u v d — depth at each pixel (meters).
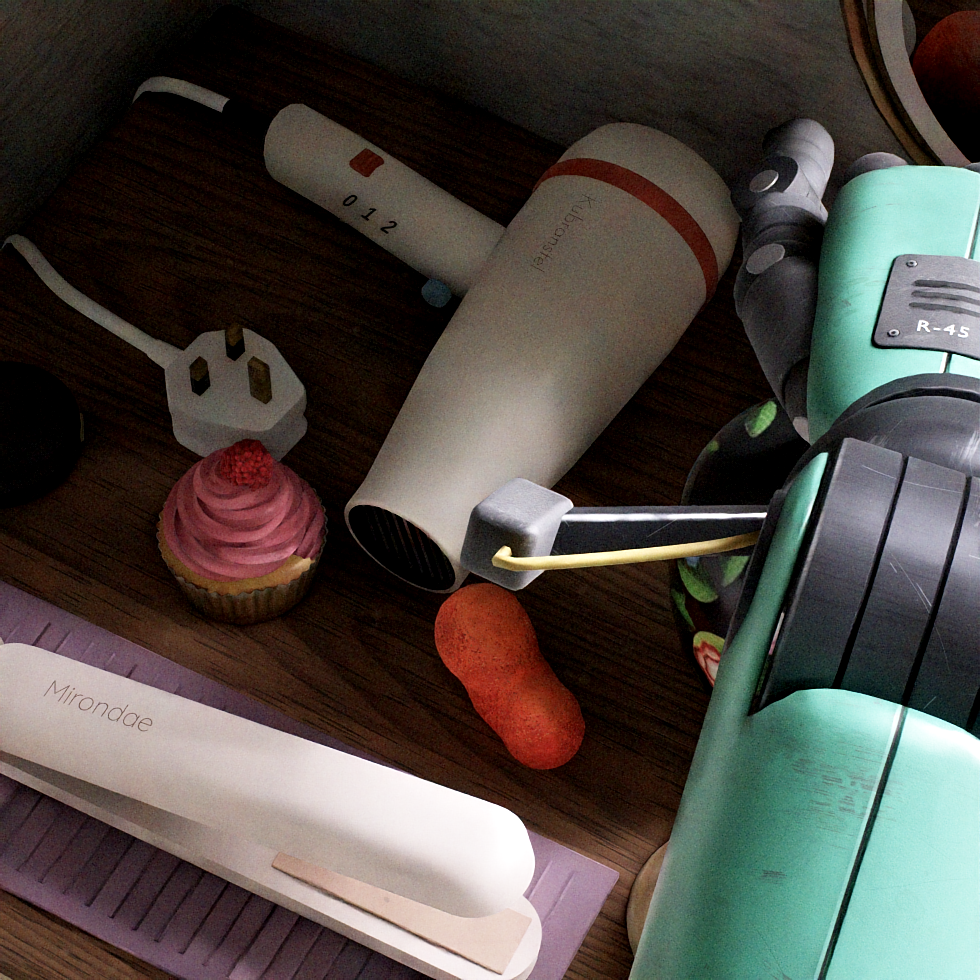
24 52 1.198
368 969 0.982
